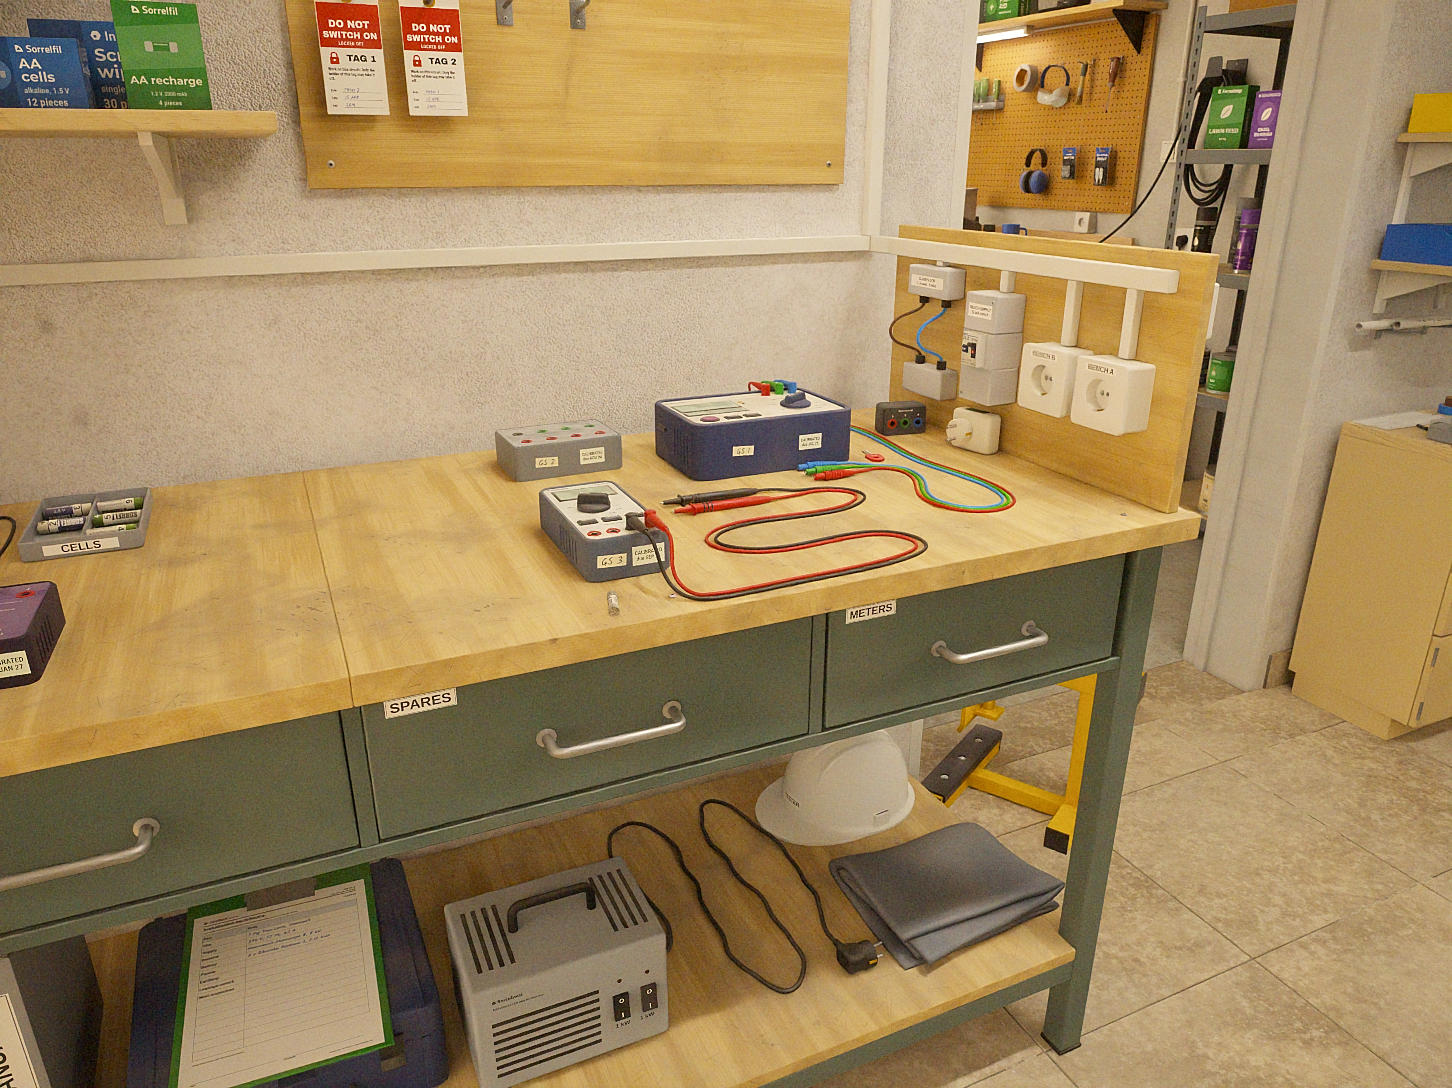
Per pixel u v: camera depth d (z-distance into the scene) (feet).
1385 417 7.688
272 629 2.963
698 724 3.378
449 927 4.097
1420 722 7.434
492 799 3.136
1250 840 6.531
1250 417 7.908
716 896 5.069
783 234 5.281
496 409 4.940
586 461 4.429
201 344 4.308
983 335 4.526
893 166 5.422
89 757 2.483
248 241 4.258
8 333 4.004
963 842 5.297
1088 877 4.574
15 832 2.571
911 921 4.689
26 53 3.091
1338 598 7.835
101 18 3.807
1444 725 7.868
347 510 3.975
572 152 4.661
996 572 3.576
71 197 3.948
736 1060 4.138
